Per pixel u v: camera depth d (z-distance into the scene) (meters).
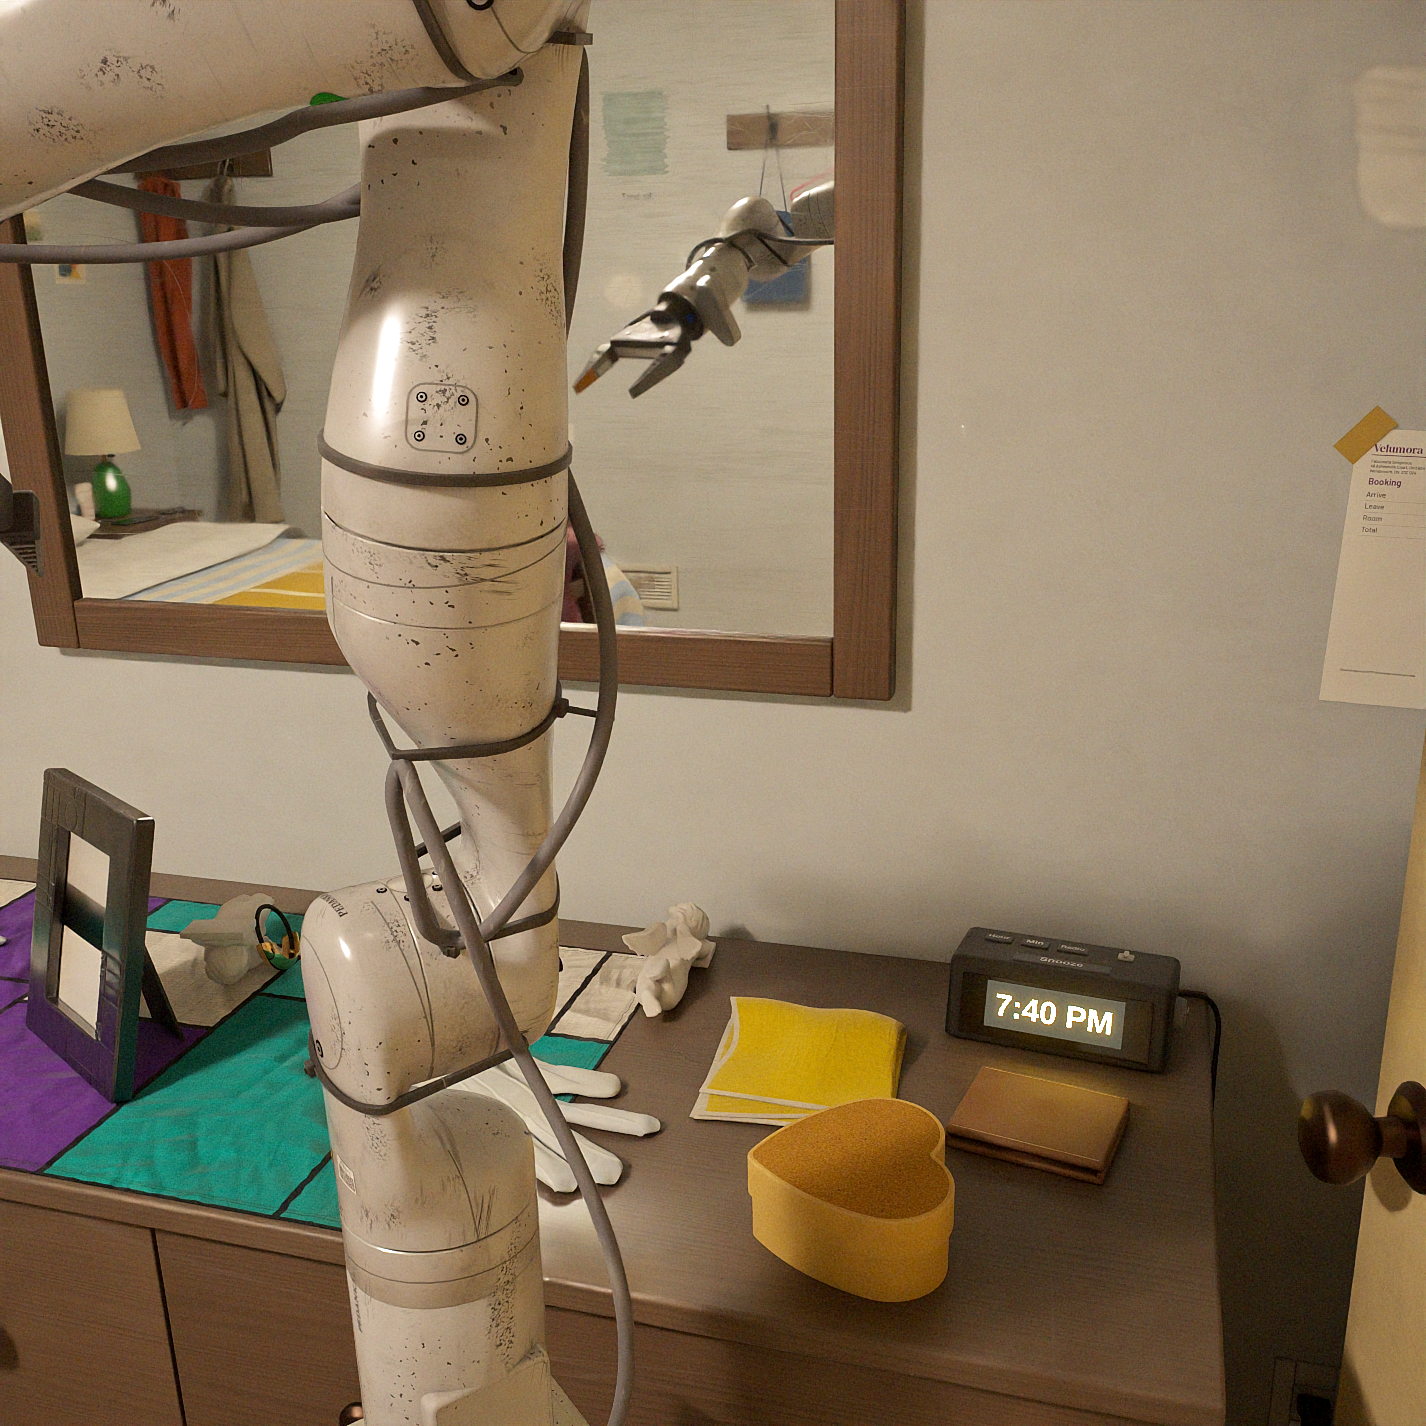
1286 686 1.146
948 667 1.220
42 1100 1.107
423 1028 0.614
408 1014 0.609
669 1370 0.913
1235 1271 1.310
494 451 0.510
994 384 1.142
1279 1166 1.268
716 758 1.307
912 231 1.125
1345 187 1.033
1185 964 1.238
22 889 1.480
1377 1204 0.914
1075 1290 0.882
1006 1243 0.925
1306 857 1.182
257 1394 1.027
